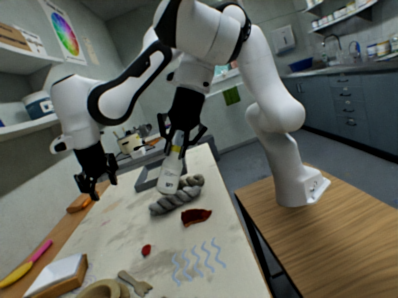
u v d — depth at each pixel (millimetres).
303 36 3456
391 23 1994
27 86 1080
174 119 541
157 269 485
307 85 2839
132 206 859
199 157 1141
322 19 2615
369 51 2104
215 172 878
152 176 1094
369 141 2060
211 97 3604
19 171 864
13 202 786
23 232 782
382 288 446
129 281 466
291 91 3342
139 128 2165
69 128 552
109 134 1952
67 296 487
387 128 1765
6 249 712
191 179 790
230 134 3788
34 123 794
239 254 444
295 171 780
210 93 3586
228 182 2723
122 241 645
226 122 3728
